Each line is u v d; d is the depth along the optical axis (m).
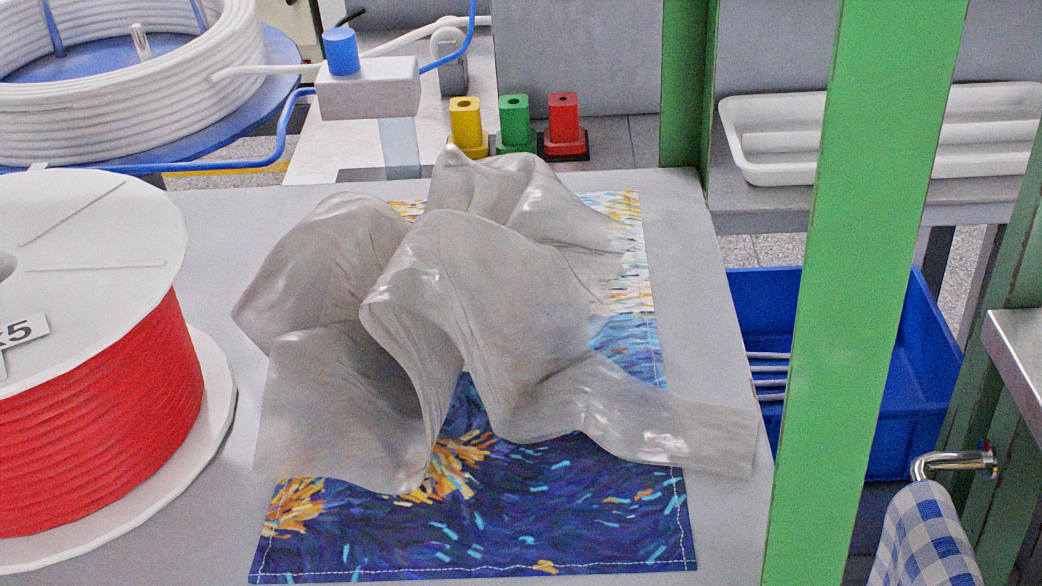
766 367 1.606
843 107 0.300
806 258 0.334
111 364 0.519
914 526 0.766
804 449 0.390
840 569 0.435
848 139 0.307
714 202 0.950
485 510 0.543
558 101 1.010
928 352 1.522
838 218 0.324
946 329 1.459
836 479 0.400
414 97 0.917
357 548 0.528
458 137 1.025
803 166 0.935
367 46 1.282
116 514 0.549
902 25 0.284
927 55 0.290
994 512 0.866
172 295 0.578
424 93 1.167
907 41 0.287
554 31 1.037
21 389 0.468
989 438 0.858
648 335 0.649
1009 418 0.817
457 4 1.297
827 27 1.032
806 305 0.346
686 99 0.779
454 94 1.155
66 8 1.259
